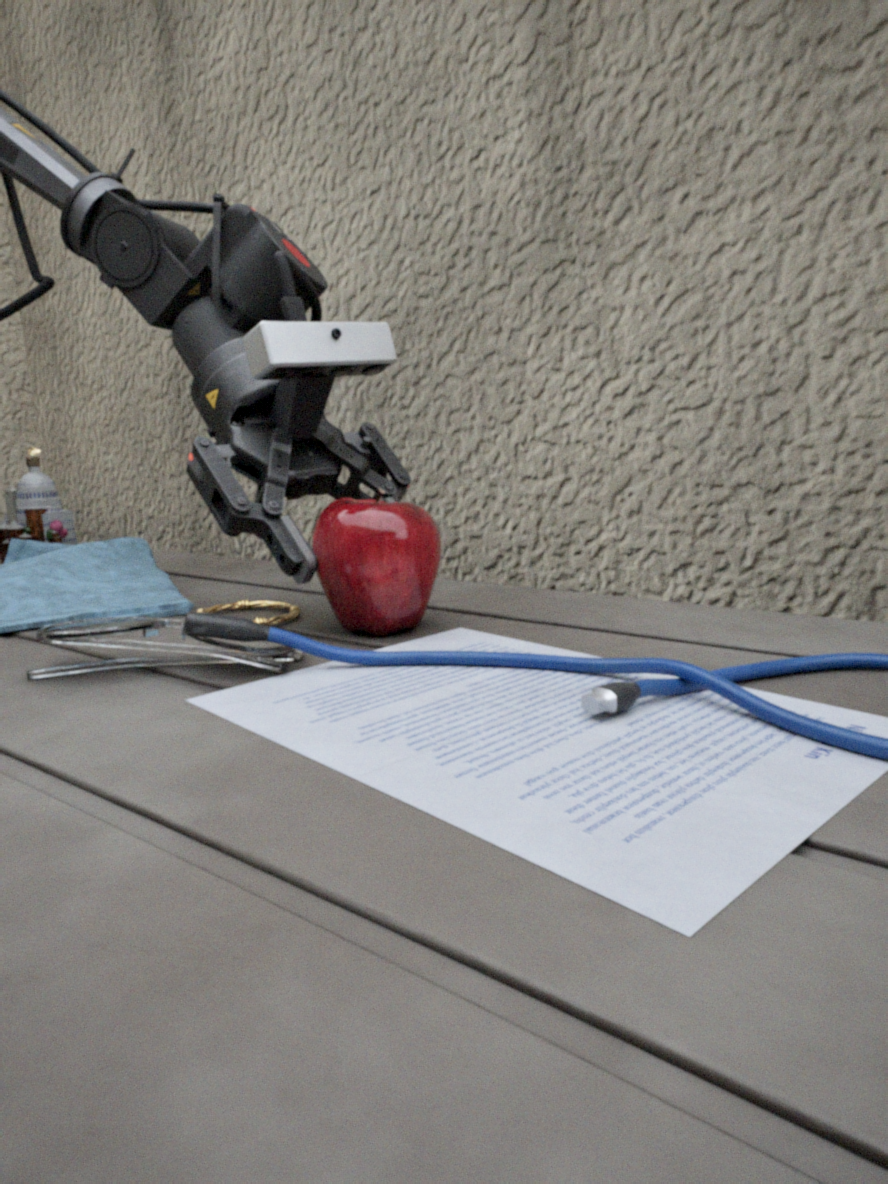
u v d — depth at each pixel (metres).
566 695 0.352
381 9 0.700
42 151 0.547
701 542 0.608
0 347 1.146
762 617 0.484
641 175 0.588
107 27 0.927
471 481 0.729
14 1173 0.132
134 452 1.053
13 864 0.227
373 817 0.245
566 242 0.632
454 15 0.658
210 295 0.541
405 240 0.726
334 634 0.478
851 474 0.538
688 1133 0.134
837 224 0.519
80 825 0.248
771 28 0.523
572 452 0.661
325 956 0.181
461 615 0.517
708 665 0.390
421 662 0.403
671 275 0.587
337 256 0.779
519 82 0.634
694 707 0.331
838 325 0.528
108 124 0.959
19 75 1.051
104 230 0.535
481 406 0.708
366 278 0.762
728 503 0.591
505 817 0.242
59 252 1.073
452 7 0.658
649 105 0.577
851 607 0.553
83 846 0.235
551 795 0.255
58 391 1.140
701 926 0.187
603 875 0.209
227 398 0.502
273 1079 0.147
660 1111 0.138
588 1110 0.138
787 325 0.546
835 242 0.521
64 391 1.130
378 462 0.547
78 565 0.621
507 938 0.185
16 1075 0.151
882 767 0.269
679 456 0.607
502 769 0.276
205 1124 0.139
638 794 0.254
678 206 0.576
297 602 0.578
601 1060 0.153
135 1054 0.155
